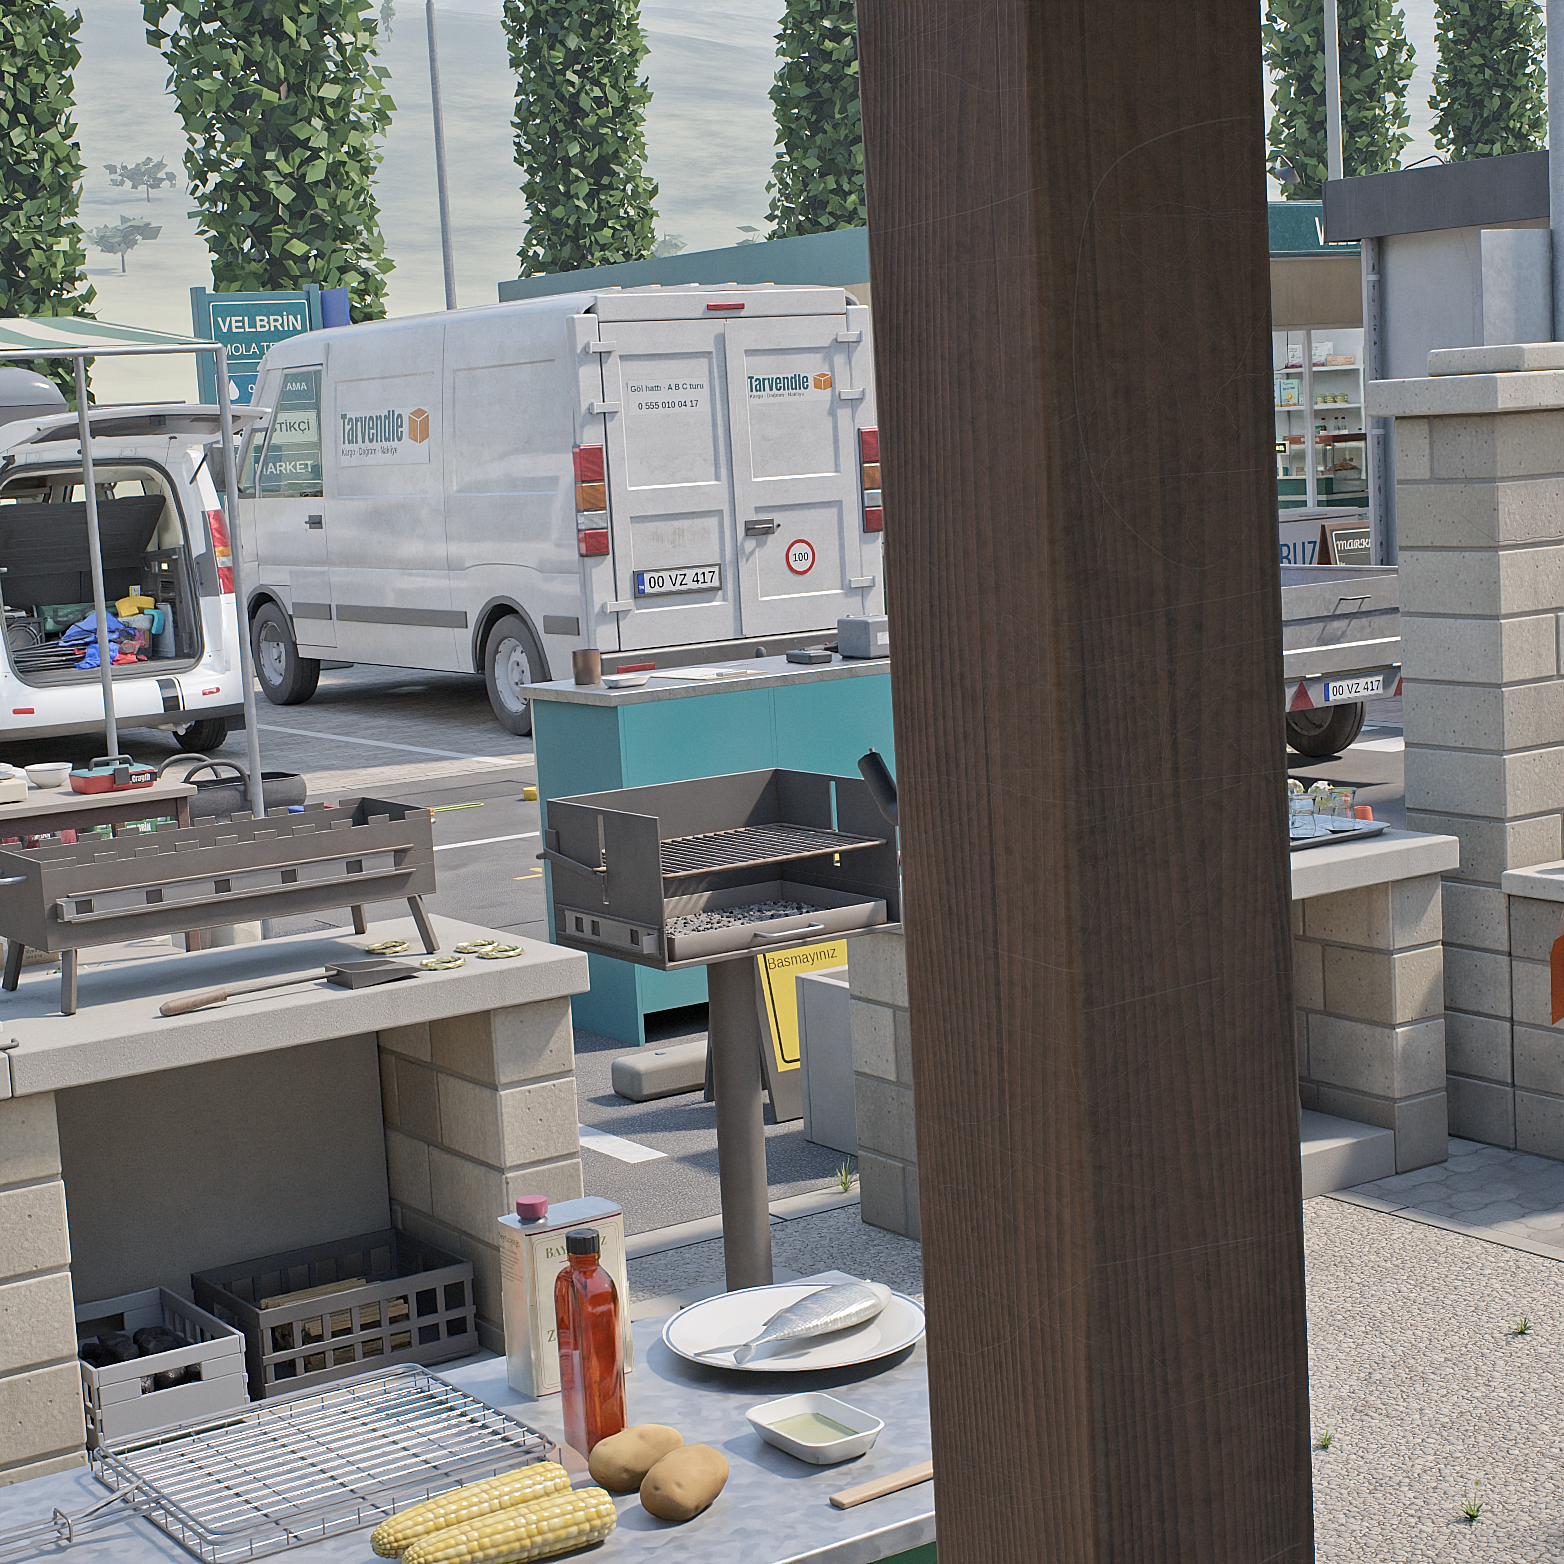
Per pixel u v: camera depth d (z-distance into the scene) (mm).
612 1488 2533
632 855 5023
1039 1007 846
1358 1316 5156
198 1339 4794
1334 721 12840
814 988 6522
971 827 864
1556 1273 5337
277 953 5006
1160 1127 852
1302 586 11511
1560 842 6207
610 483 15021
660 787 5401
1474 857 6185
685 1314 2967
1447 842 6016
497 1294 4899
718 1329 2950
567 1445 2663
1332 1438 4566
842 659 8270
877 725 8113
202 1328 4761
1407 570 6247
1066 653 819
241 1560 2423
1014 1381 880
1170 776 844
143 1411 4539
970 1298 894
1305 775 12405
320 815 5082
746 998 5261
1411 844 5968
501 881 10752
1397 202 16150
